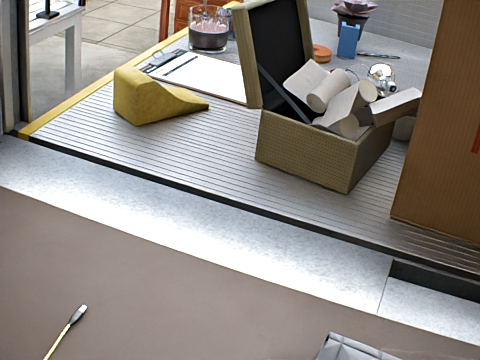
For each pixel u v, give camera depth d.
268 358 0.816
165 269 0.950
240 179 1.196
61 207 1.056
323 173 1.193
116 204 1.082
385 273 0.995
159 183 1.185
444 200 1.074
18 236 0.974
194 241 1.018
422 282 1.030
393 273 1.043
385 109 1.116
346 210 1.145
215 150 1.284
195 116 1.407
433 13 2.013
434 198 1.081
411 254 1.051
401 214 1.124
